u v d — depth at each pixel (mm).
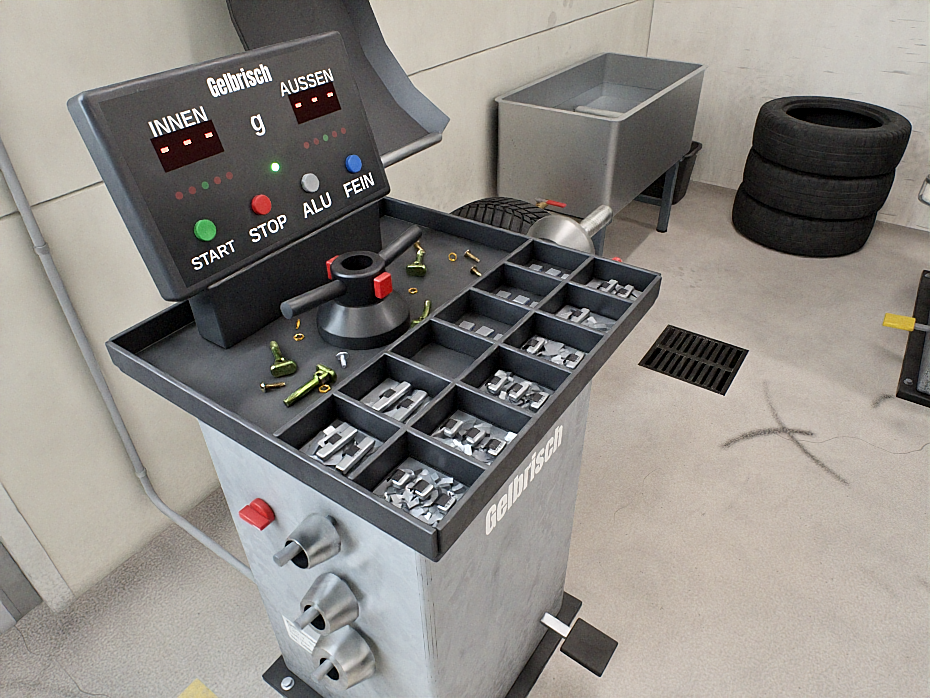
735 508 1693
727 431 1930
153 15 1217
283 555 752
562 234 1205
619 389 2099
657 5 3193
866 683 1311
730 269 2726
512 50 2282
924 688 1298
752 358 2220
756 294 2559
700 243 2923
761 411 1999
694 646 1389
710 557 1572
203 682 1343
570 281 900
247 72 810
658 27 3243
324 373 775
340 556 864
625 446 1888
